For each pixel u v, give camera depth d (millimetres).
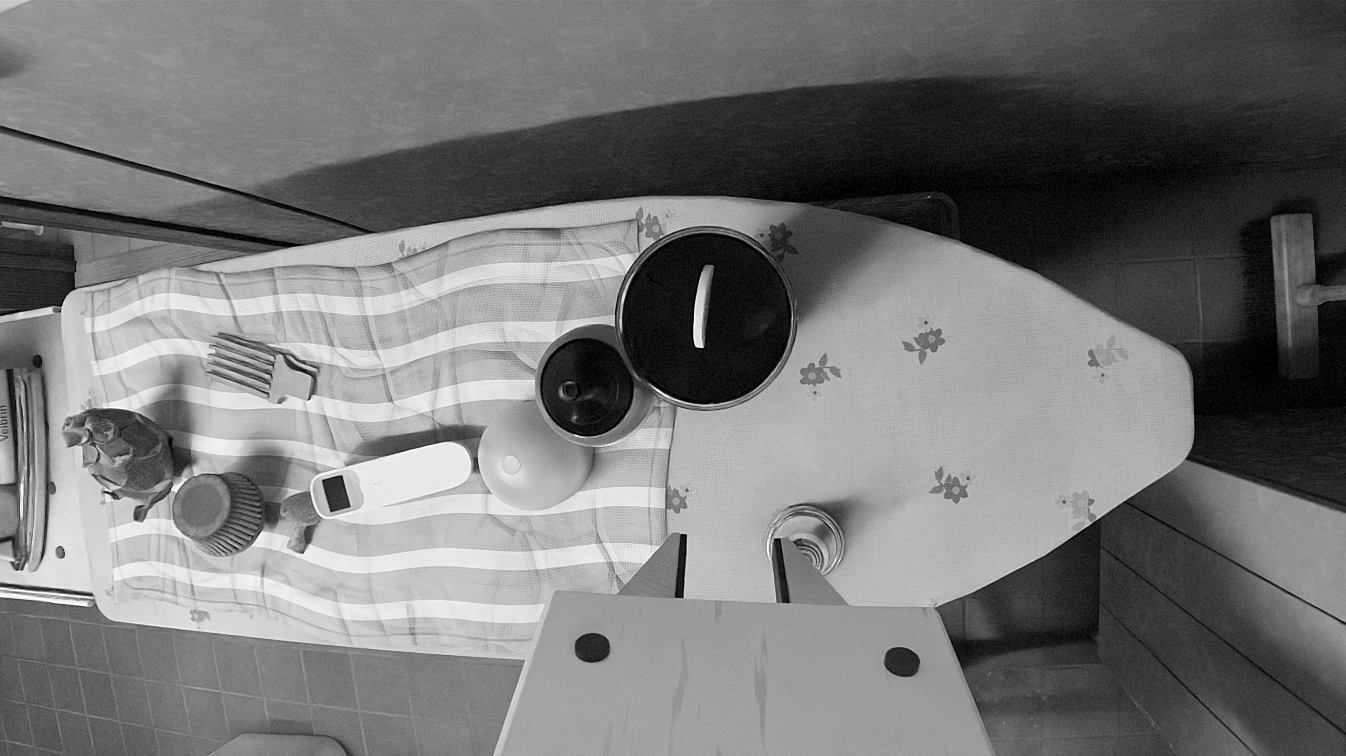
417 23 526
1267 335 1107
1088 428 462
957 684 113
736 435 519
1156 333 1193
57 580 726
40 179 751
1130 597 1021
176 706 1789
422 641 590
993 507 481
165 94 583
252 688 1713
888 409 493
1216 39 604
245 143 746
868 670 117
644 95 740
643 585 181
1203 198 1157
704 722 106
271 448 614
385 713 1618
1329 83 720
